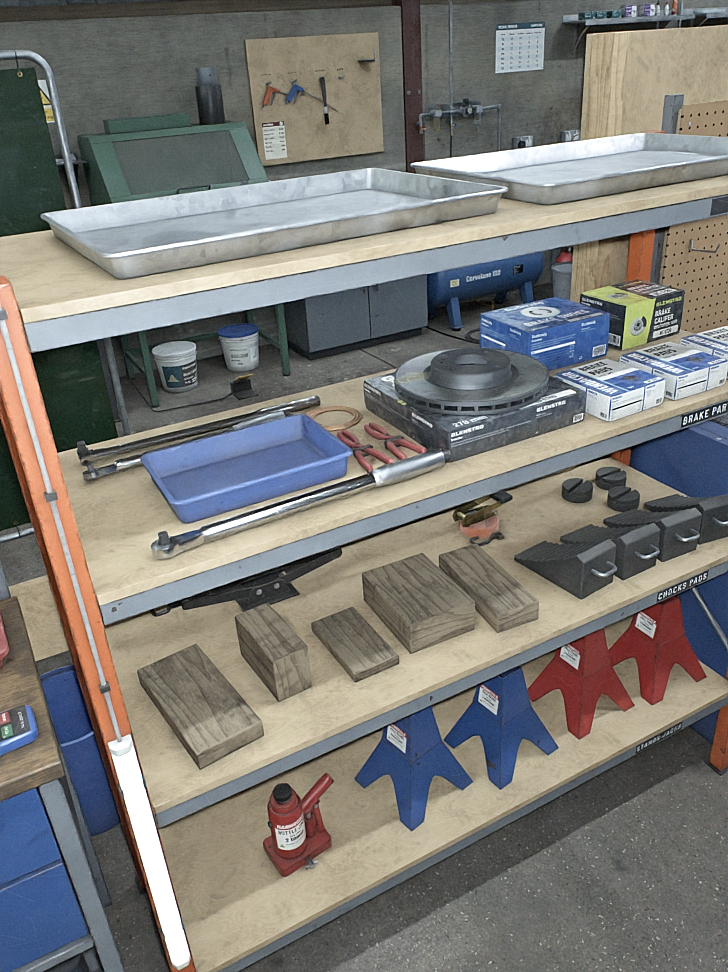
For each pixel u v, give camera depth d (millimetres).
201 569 1102
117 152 4588
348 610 1602
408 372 1467
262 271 976
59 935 1265
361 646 1502
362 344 5375
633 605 1638
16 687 1253
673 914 1796
